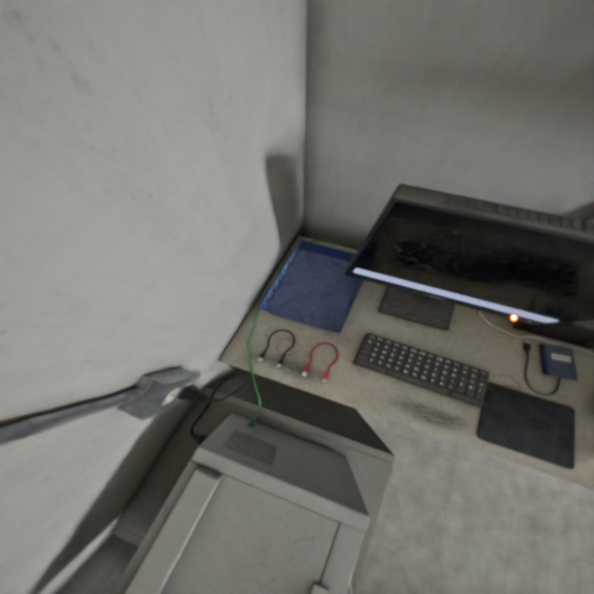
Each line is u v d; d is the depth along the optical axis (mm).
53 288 163
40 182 131
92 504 357
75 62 122
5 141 113
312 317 639
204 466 372
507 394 551
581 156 333
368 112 363
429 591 903
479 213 268
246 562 324
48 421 192
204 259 323
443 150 385
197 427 558
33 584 313
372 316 642
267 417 565
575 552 945
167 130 185
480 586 907
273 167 383
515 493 1026
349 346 608
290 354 601
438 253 368
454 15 243
